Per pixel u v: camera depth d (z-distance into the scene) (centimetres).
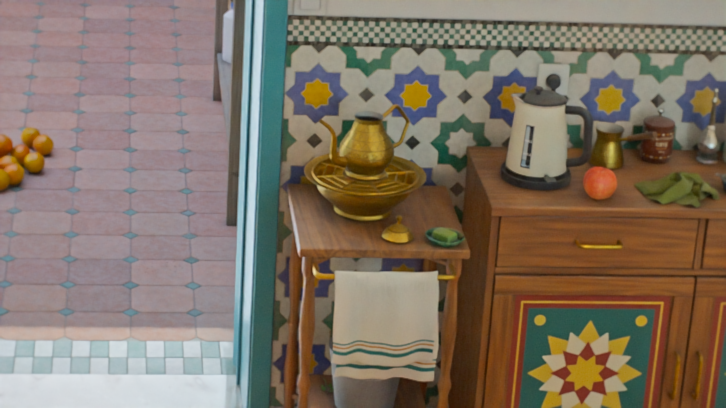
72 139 774.4
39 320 632.2
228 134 732.5
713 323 531.5
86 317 636.1
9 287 652.5
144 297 651.6
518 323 525.5
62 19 907.5
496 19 536.3
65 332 626.0
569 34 539.8
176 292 656.4
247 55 572.3
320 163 533.3
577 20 538.8
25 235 690.5
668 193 519.2
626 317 528.1
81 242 687.9
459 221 556.8
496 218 513.6
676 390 532.9
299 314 562.3
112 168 750.2
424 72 539.4
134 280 662.8
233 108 691.8
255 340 562.6
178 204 722.8
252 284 557.7
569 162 525.0
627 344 531.2
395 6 532.0
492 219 513.6
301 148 543.9
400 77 539.3
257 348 563.6
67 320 633.4
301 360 521.6
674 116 551.9
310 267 510.9
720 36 544.6
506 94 544.3
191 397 592.2
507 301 522.0
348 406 541.1
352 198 517.2
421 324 511.0
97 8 925.5
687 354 533.6
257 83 544.4
